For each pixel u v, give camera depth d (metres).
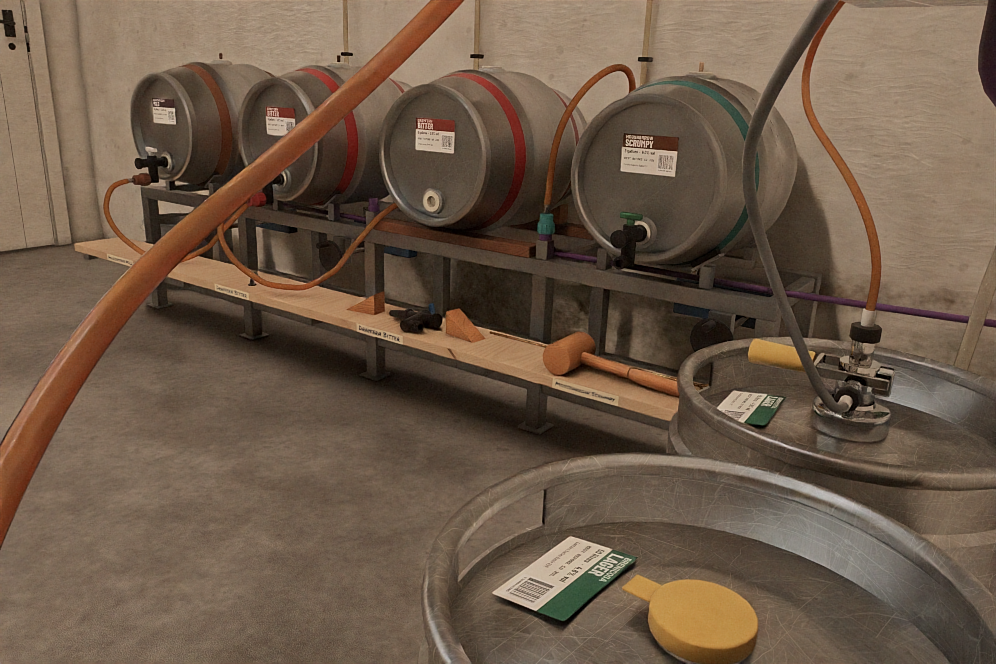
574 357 1.591
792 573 0.631
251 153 2.298
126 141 3.665
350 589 1.349
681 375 0.902
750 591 0.595
